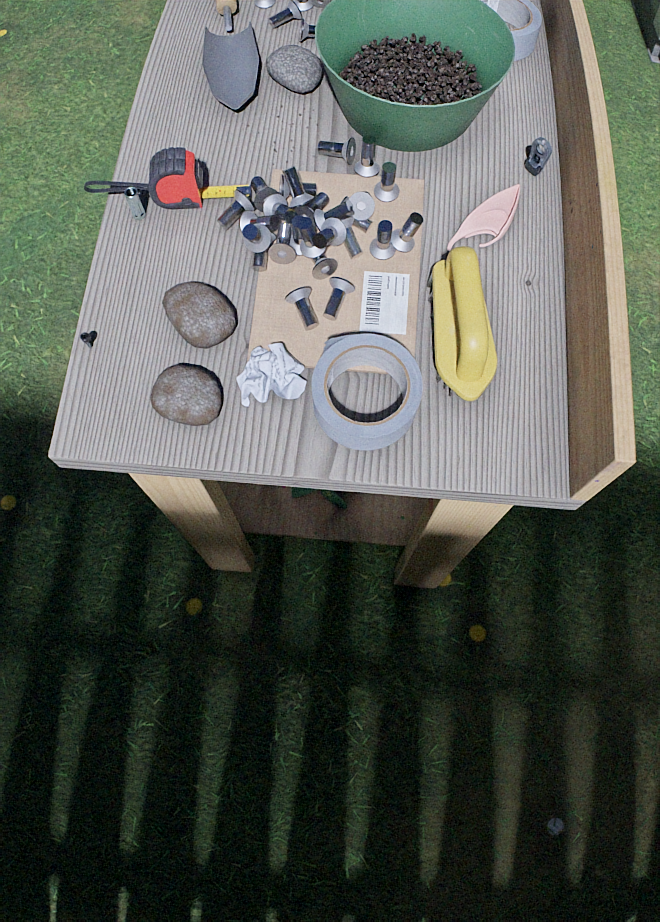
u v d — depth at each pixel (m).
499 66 0.807
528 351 0.763
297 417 0.739
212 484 0.970
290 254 0.778
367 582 1.503
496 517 0.925
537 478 0.717
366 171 0.825
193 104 0.873
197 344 0.744
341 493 1.338
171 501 0.993
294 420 0.738
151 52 0.906
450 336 0.728
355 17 0.838
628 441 0.602
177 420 0.721
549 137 0.857
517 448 0.728
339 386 0.750
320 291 0.781
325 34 0.807
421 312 0.778
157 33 0.918
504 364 0.758
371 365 0.750
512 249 0.804
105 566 1.515
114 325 0.774
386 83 0.851
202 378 0.726
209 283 0.790
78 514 1.550
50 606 1.488
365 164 0.821
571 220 0.780
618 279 0.653
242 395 0.739
